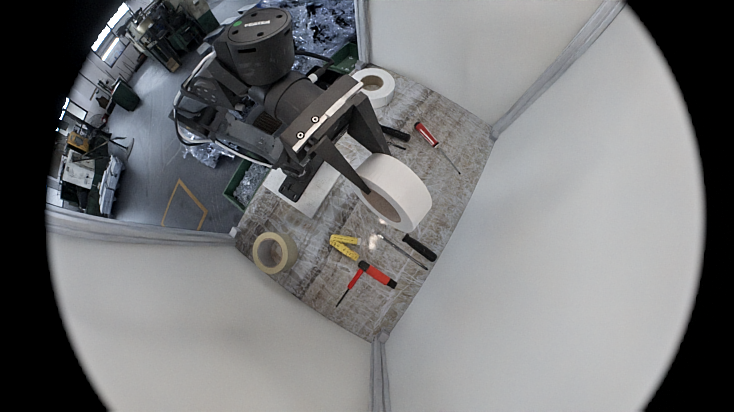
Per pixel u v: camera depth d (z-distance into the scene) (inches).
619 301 2.51
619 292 2.66
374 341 20.99
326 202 23.83
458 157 24.58
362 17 17.11
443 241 23.29
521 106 17.80
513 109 18.83
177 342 5.96
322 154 7.25
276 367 10.12
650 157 2.03
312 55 7.87
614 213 3.93
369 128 8.21
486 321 8.87
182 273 11.03
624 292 2.45
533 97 15.34
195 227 58.06
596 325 2.99
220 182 60.08
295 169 18.76
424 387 9.28
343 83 7.13
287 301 20.05
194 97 6.80
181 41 58.97
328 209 23.73
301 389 9.45
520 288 7.93
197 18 54.06
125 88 46.80
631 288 2.21
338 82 7.08
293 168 18.58
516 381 4.62
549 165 9.93
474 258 14.60
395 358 15.79
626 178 3.48
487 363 6.71
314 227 23.47
